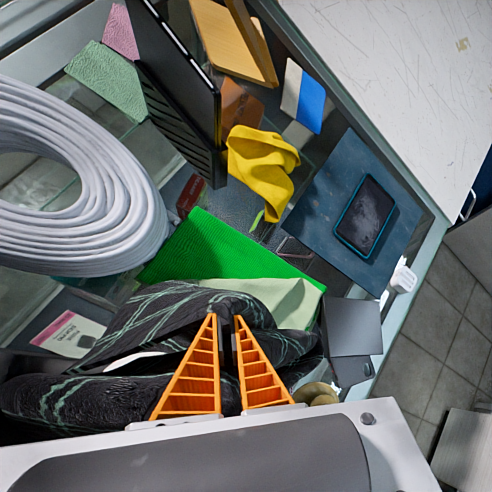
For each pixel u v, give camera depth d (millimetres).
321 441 76
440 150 641
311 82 439
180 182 647
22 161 768
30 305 512
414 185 600
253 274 385
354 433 82
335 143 1373
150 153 937
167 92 272
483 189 1611
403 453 107
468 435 1641
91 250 261
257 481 62
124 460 55
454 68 667
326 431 79
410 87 578
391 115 547
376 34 520
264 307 238
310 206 443
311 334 306
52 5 277
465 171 703
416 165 593
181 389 113
